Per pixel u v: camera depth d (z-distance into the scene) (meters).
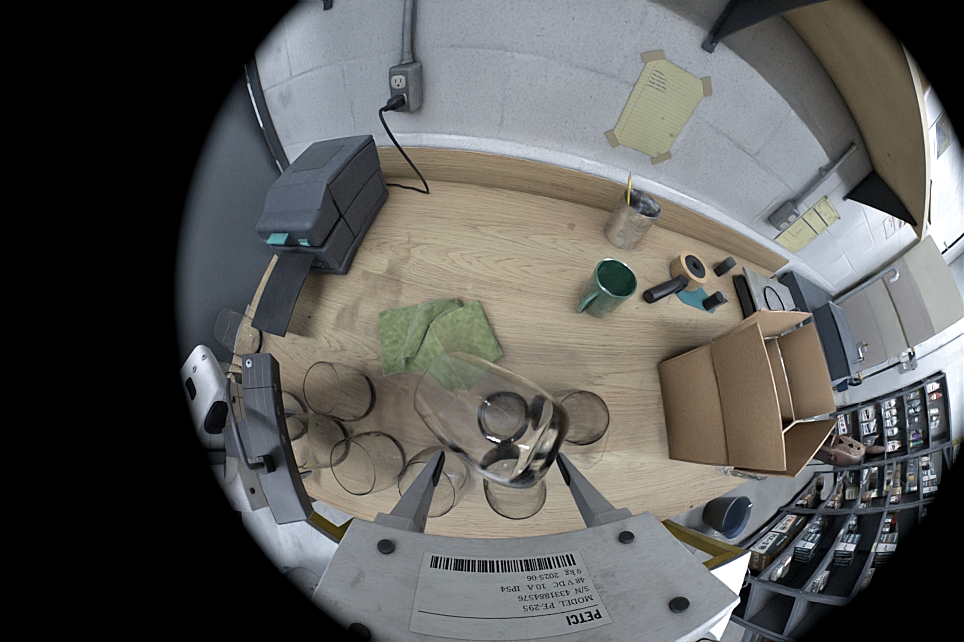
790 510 0.972
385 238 0.379
